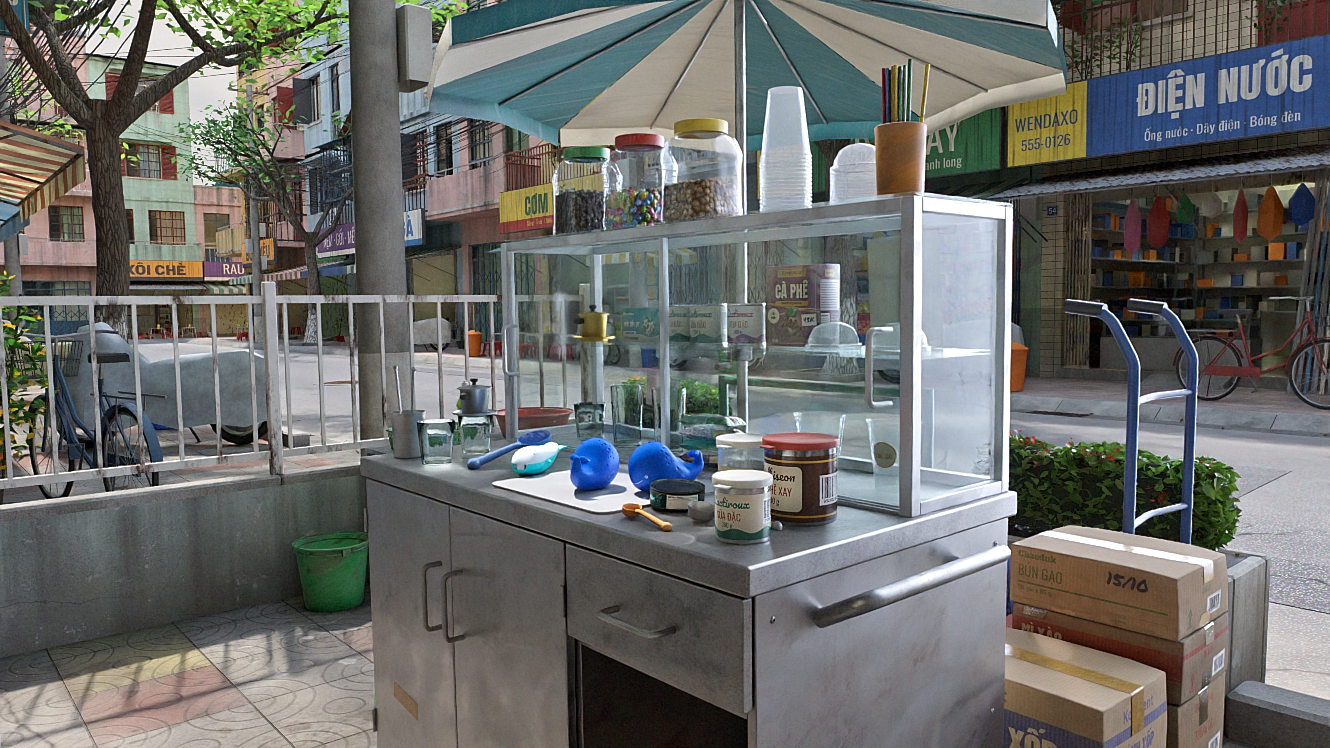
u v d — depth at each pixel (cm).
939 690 139.6
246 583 357.9
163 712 263.5
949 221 153.1
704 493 140.5
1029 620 189.1
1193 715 172.6
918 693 135.8
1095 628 178.8
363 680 285.5
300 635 325.9
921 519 132.1
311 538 366.8
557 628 141.5
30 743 244.6
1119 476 264.9
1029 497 286.0
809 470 127.3
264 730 251.7
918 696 135.9
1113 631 176.3
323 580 347.7
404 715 186.7
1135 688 157.4
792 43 358.3
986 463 297.1
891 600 115.2
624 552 126.5
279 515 365.0
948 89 365.9
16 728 253.5
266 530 362.0
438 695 174.3
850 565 121.6
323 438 380.3
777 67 376.9
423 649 178.0
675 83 388.5
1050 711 156.2
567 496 148.6
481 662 160.6
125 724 255.8
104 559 325.4
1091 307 209.8
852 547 121.6
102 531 324.6
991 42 310.9
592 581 133.7
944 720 141.0
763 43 360.8
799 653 117.4
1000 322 147.3
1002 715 152.8
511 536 150.3
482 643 159.9
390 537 186.5
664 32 347.9
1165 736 165.6
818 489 127.8
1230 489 257.9
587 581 134.7
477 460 178.2
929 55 340.9
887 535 126.6
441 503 168.6
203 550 347.0
